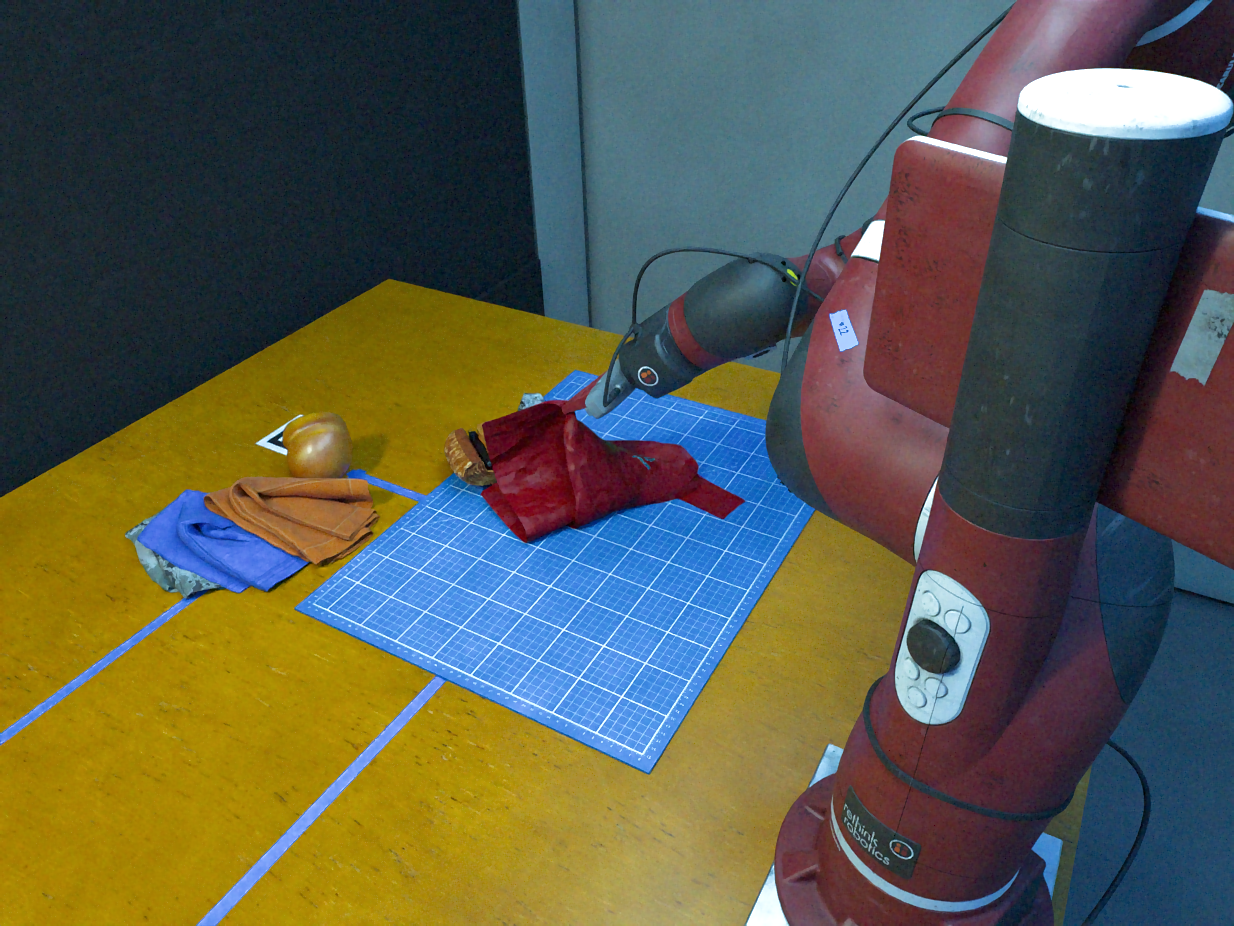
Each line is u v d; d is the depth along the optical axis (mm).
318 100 1614
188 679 972
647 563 1090
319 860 800
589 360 1498
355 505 1202
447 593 1060
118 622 1045
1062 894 755
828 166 2115
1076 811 815
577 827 817
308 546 1103
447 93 1895
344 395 1434
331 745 897
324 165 1663
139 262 1401
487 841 809
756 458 1255
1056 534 492
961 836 604
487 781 858
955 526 516
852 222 2154
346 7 1614
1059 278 416
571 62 2249
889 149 2029
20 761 896
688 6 2090
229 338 1582
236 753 894
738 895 762
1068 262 411
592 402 1003
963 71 1880
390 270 1885
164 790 863
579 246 2510
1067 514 485
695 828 812
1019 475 475
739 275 905
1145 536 556
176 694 956
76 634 1032
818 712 910
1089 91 395
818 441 669
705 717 909
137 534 1147
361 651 996
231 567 1079
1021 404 455
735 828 811
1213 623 2138
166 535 1112
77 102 1262
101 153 1308
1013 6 706
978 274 508
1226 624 2134
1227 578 2144
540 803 837
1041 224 411
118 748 904
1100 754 1861
